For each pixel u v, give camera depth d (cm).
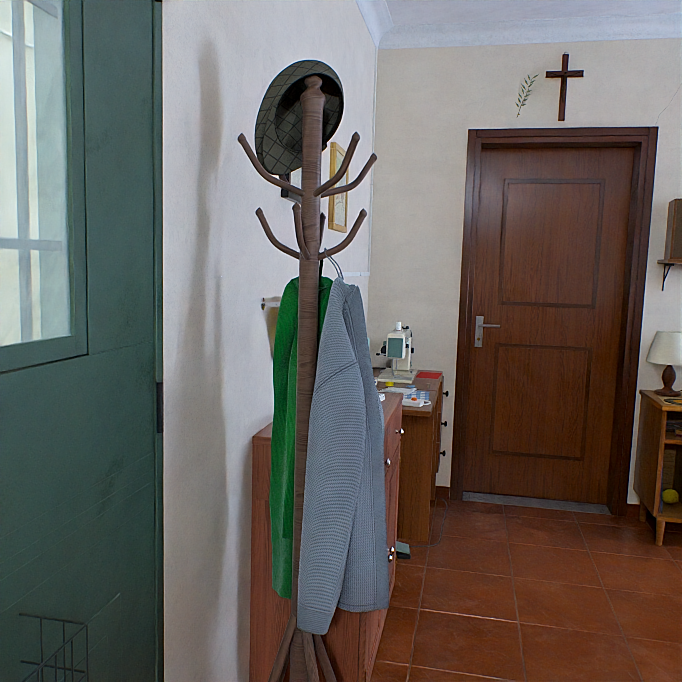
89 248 102.7
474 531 336.5
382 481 145.5
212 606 161.8
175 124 128.6
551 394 380.1
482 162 373.7
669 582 286.5
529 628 246.1
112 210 108.6
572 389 377.3
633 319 351.4
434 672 217.4
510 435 387.5
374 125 364.5
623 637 241.8
